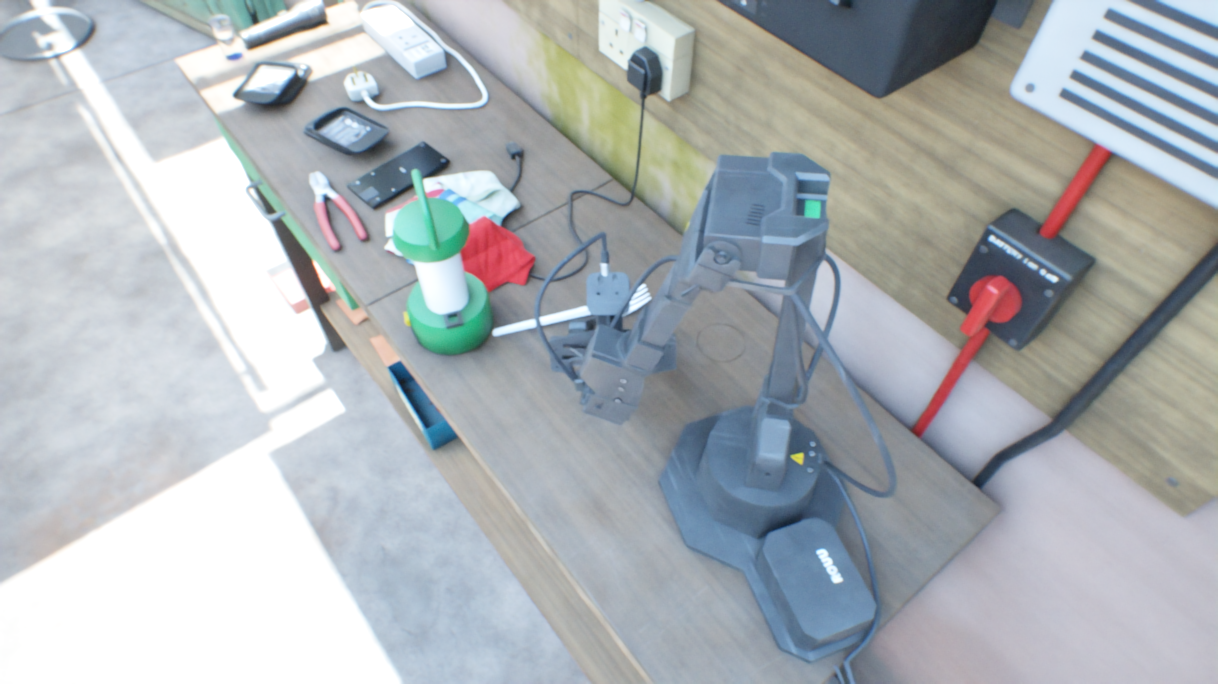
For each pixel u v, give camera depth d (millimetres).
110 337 2063
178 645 1582
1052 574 903
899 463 908
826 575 767
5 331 2070
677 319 636
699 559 832
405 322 1026
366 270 1083
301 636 1596
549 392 961
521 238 1127
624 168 1225
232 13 2742
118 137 2576
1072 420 741
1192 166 472
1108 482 772
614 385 734
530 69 1313
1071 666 959
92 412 1919
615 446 915
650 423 936
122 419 1908
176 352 2037
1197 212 568
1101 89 492
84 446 1860
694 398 959
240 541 1720
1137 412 690
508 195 1154
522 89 1374
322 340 2069
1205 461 662
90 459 1839
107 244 2273
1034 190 662
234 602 1637
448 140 1263
